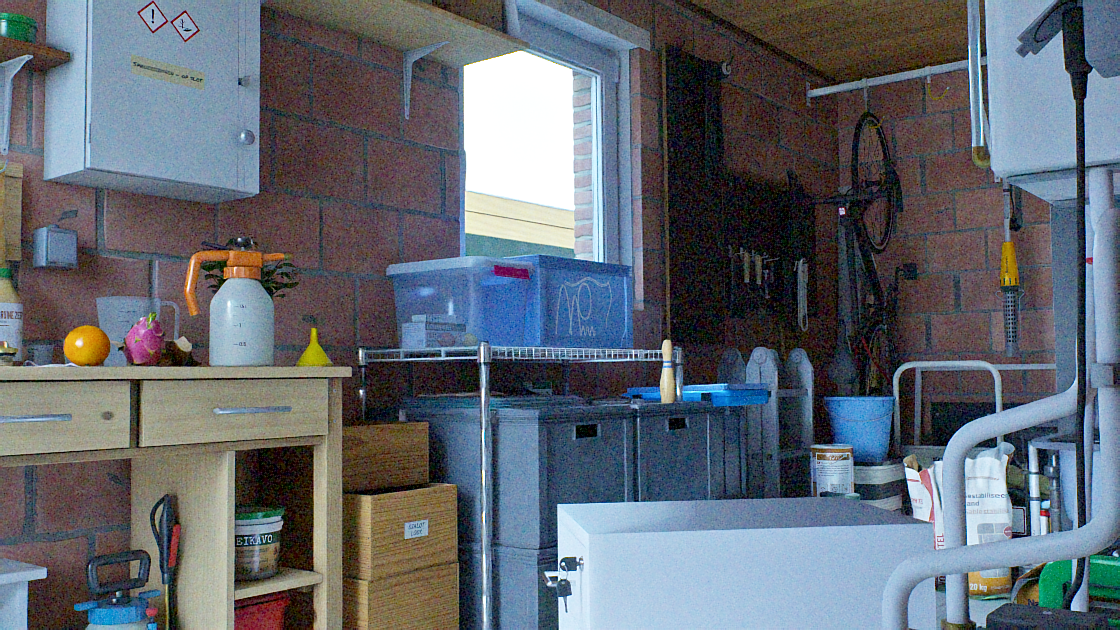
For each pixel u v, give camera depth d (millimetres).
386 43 2891
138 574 2042
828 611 1469
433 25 2748
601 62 3909
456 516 2479
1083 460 911
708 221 4236
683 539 1448
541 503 2424
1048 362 4759
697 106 4206
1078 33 873
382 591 2278
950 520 980
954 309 5034
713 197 4277
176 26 2189
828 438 5175
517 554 2449
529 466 2437
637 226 3933
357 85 2832
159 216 2347
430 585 2388
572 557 1478
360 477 2374
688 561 1447
